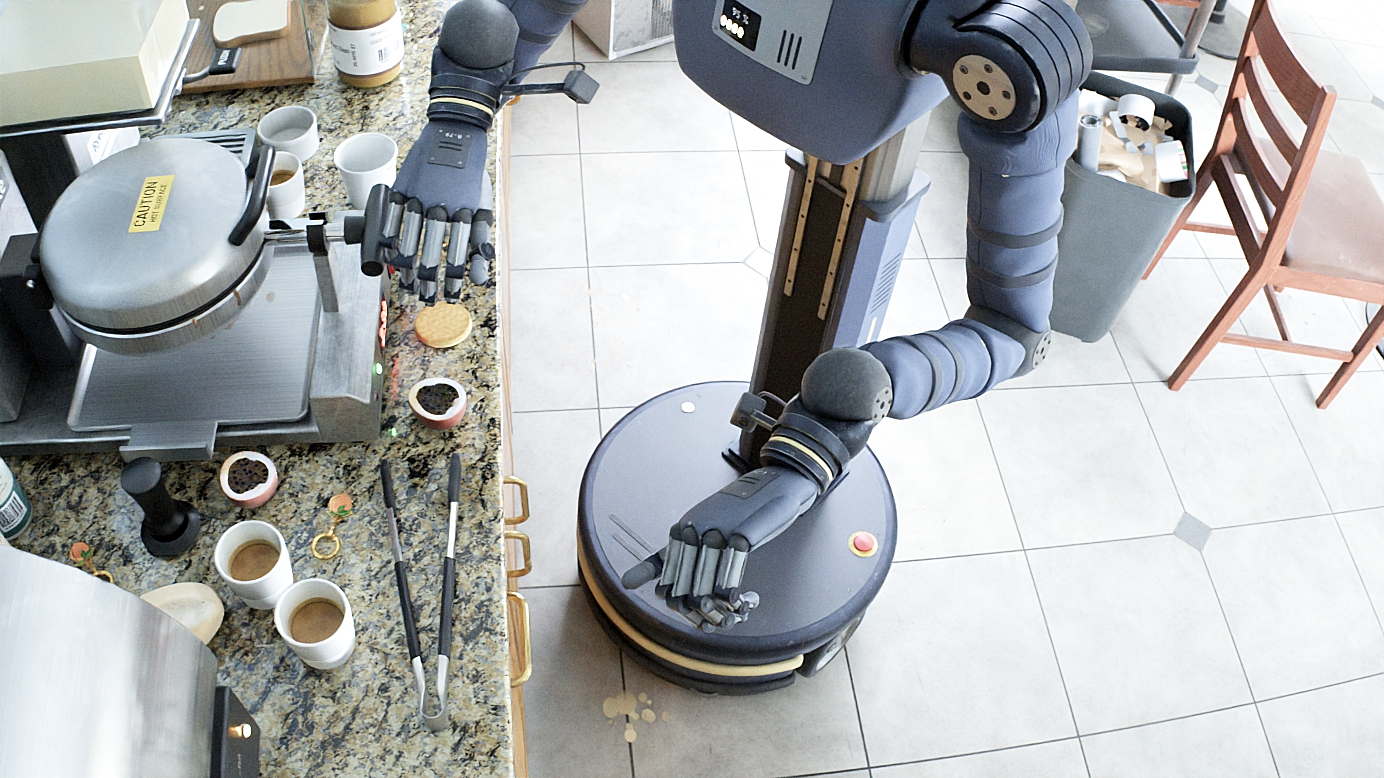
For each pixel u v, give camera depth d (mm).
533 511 2068
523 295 2400
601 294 2423
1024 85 837
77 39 975
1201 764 1853
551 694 1846
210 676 712
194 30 1111
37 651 567
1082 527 2160
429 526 992
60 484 970
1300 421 2399
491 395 1091
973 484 2202
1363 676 1986
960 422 2297
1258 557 2150
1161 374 2442
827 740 1841
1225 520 2202
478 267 906
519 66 1201
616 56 2947
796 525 1797
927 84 985
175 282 864
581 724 1818
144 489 870
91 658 596
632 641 1796
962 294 2532
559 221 2553
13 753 522
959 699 1908
